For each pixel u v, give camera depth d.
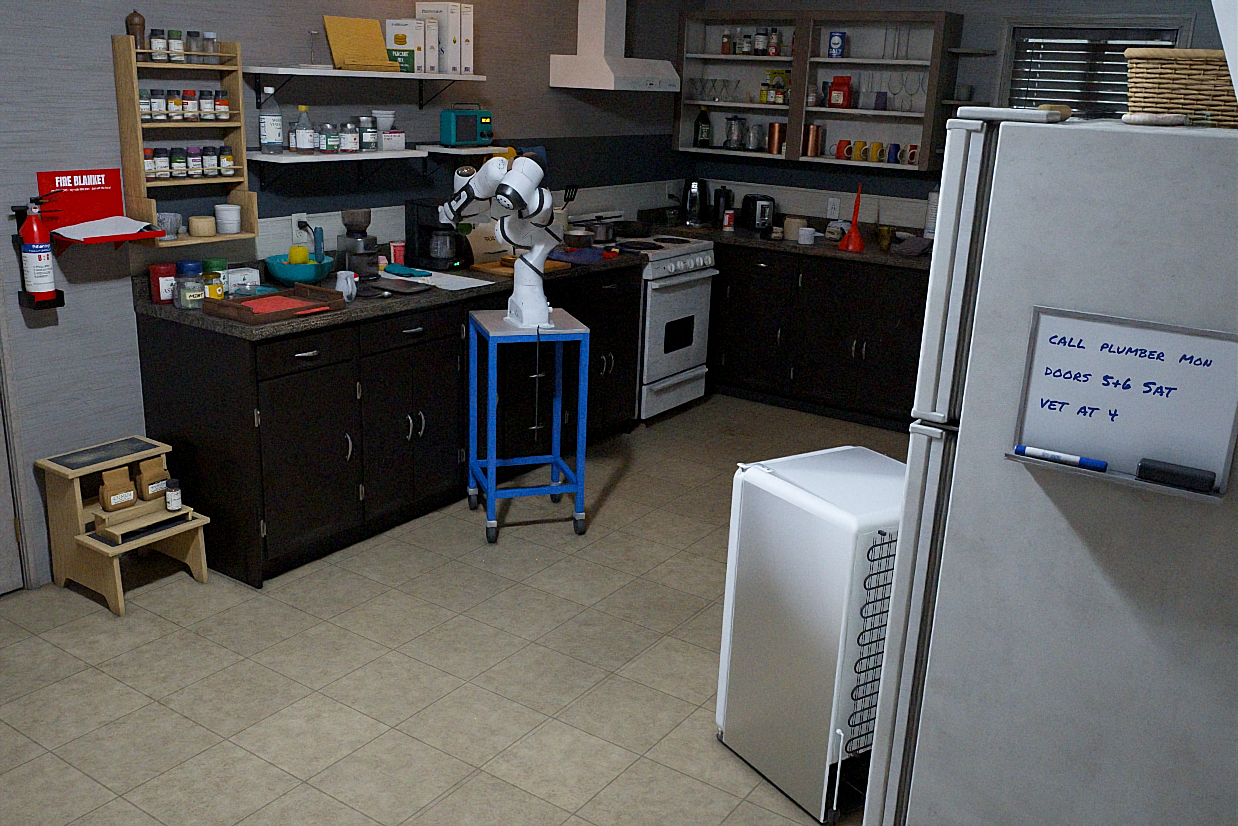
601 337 5.167
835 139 6.219
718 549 4.267
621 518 4.526
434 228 4.736
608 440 5.489
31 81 3.398
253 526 3.721
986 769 1.896
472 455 4.482
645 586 3.930
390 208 4.733
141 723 2.993
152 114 3.689
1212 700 1.665
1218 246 1.531
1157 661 1.697
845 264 5.703
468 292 4.301
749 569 2.806
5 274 3.447
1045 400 1.701
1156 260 1.578
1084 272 1.636
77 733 2.937
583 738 3.013
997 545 1.800
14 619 3.511
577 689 3.252
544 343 4.809
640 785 2.824
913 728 1.968
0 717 2.992
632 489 4.850
